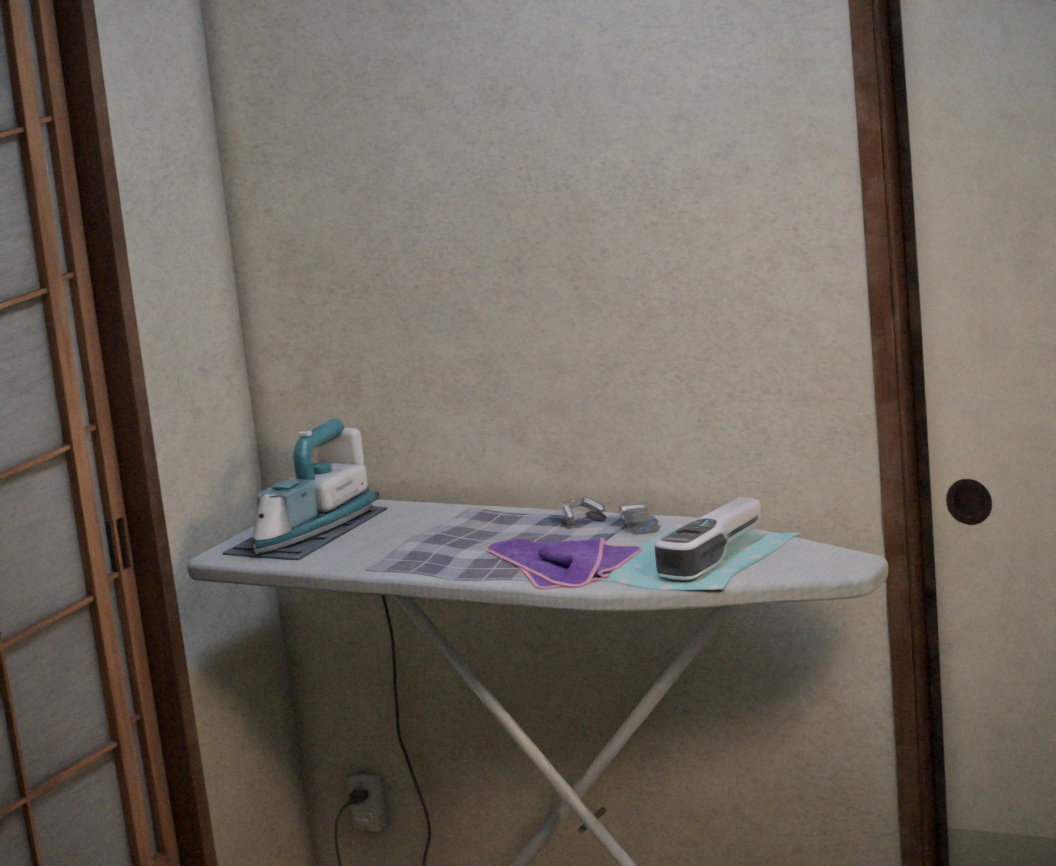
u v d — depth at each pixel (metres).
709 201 3.394
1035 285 3.235
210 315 3.772
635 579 3.242
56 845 3.385
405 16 3.543
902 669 3.448
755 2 3.275
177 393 3.702
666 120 3.390
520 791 3.845
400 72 3.575
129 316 3.442
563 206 3.508
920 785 3.490
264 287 3.804
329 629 3.936
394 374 3.733
